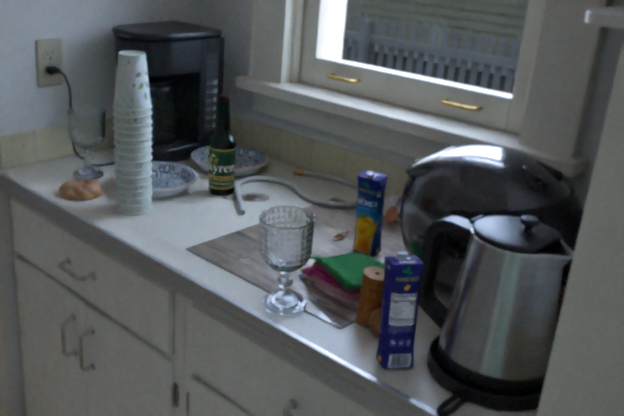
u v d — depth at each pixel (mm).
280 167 1890
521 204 1129
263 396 1241
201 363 1352
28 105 1778
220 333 1289
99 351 1627
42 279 1753
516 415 965
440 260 1207
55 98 1825
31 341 1879
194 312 1332
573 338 767
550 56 1355
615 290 725
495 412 969
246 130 2010
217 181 1659
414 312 1030
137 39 1747
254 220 1549
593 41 1286
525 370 964
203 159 1889
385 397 1010
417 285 1020
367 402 1037
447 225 1038
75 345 1705
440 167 1218
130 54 1472
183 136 1953
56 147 1861
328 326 1156
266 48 1868
